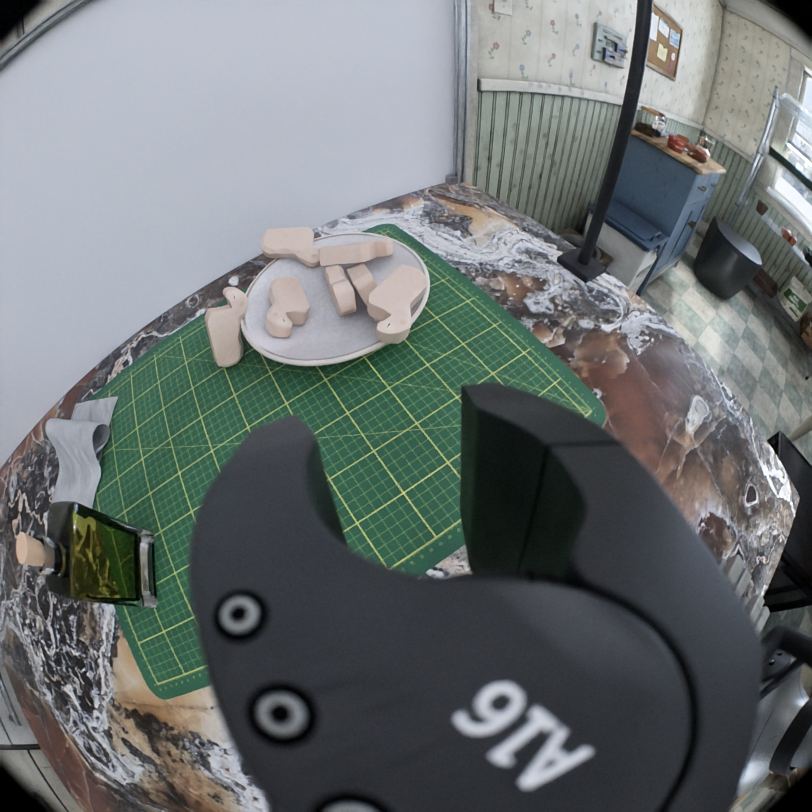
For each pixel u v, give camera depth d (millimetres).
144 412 360
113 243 316
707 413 326
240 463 72
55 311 301
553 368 363
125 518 290
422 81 388
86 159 199
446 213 533
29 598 210
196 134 286
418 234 501
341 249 380
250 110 304
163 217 347
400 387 359
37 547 128
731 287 1302
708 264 1366
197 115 265
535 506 71
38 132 109
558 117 797
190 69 202
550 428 69
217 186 368
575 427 68
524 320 403
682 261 1643
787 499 247
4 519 267
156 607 243
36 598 214
